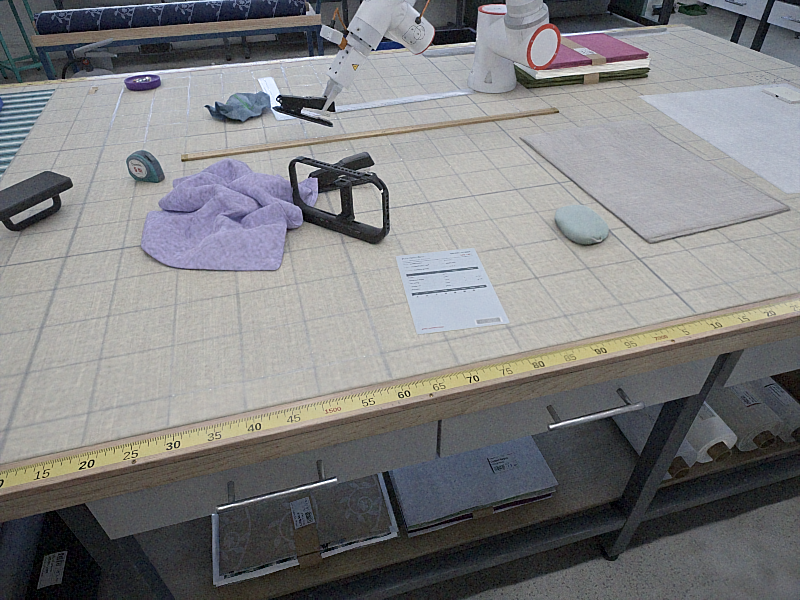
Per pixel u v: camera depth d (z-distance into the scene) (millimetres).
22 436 695
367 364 785
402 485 1301
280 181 1075
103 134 1427
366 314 869
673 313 863
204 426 704
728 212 1086
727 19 5858
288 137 1401
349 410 722
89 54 2665
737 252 990
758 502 1579
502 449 1376
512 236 1037
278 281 937
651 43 2022
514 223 1073
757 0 3094
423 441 849
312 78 1755
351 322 855
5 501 642
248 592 1176
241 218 1054
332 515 1238
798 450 1713
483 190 1176
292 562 1201
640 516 1317
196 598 1168
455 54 1933
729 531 1514
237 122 1481
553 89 1654
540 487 1292
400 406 730
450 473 1324
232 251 966
